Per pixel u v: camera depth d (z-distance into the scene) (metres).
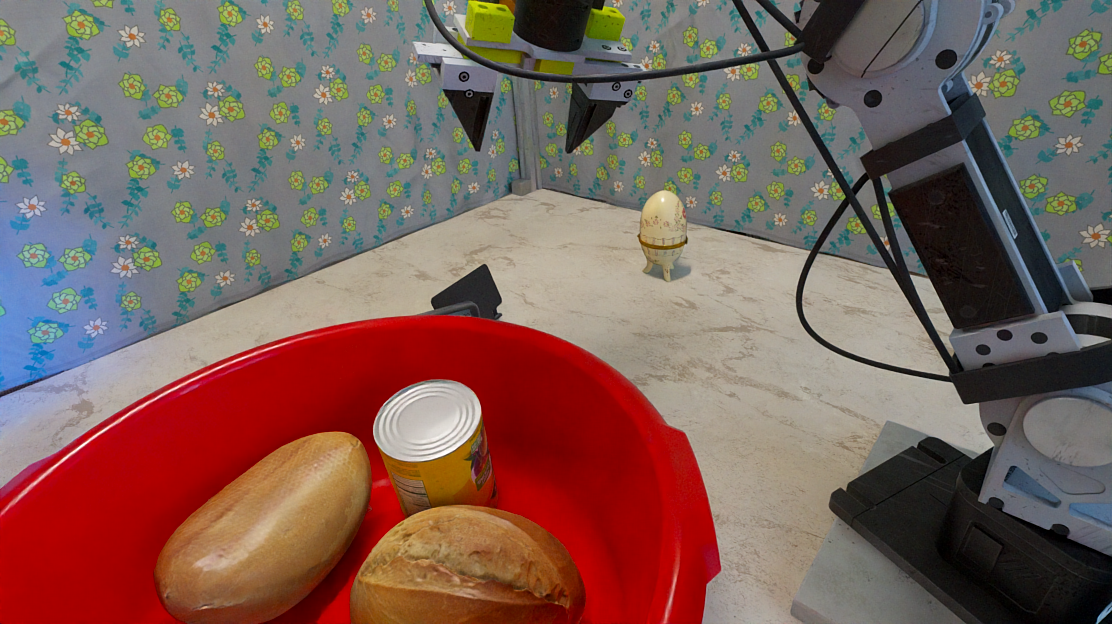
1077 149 0.634
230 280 0.797
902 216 0.309
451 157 1.026
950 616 0.360
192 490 0.415
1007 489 0.329
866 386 0.585
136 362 0.687
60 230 0.639
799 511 0.455
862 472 0.465
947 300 0.310
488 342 0.458
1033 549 0.328
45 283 0.640
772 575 0.409
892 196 0.308
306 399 0.464
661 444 0.331
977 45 0.275
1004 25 0.628
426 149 0.984
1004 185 0.312
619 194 1.063
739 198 0.917
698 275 0.815
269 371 0.443
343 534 0.403
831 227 0.342
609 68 0.476
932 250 0.305
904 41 0.272
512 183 1.146
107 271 0.686
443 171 1.018
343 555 0.410
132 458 0.380
